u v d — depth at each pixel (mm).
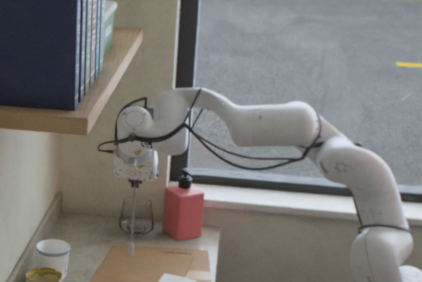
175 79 2480
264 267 2509
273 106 1855
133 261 2237
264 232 2475
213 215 2489
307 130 1820
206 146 1863
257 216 2464
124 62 1983
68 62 1564
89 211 2562
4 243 1966
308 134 1825
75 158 2517
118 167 2067
